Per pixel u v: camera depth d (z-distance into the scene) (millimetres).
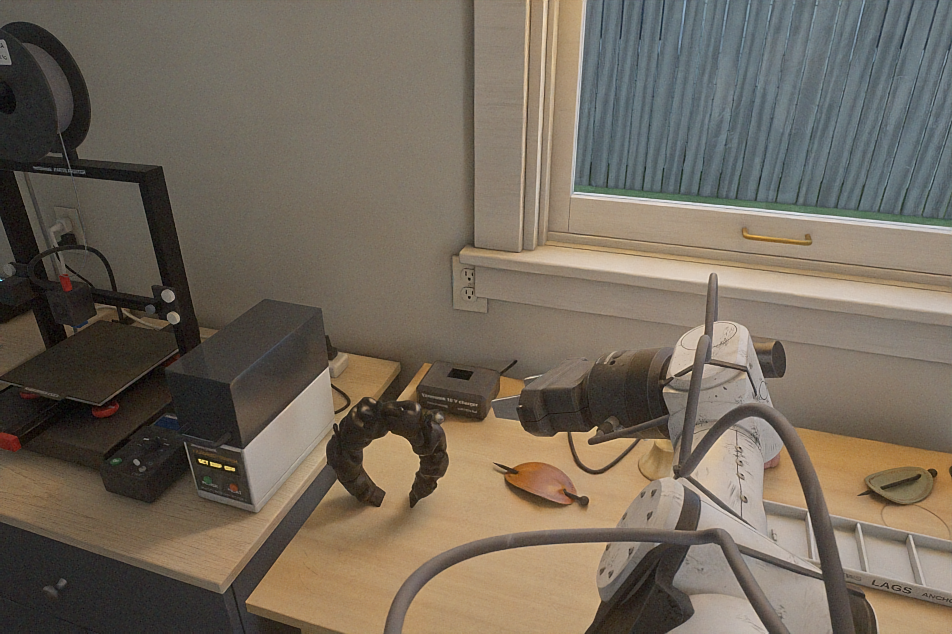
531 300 1217
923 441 1113
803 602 322
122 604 1011
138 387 1209
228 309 1491
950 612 784
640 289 1139
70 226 1516
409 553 875
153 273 1516
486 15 1013
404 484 994
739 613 296
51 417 1099
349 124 1190
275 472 1018
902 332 1031
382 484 994
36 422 1080
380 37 1100
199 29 1199
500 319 1273
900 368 1071
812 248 1091
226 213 1370
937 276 1045
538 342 1269
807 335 1082
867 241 1058
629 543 349
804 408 1156
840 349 1089
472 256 1180
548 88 1080
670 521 331
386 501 962
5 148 1004
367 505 955
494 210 1156
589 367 696
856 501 955
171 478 1034
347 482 926
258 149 1275
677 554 325
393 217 1247
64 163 1066
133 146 1369
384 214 1251
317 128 1214
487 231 1178
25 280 1171
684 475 385
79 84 981
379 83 1137
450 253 1243
